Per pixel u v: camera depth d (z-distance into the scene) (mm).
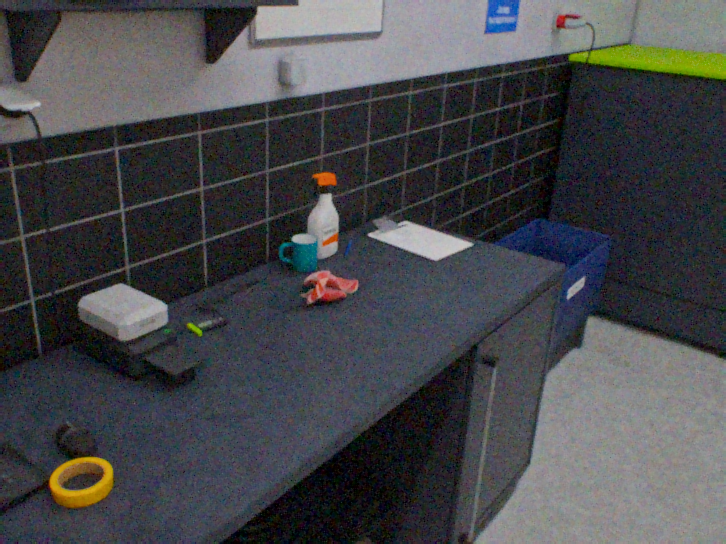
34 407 1435
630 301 3788
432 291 2046
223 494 1230
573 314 3248
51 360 1601
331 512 2203
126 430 1381
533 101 3482
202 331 1753
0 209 1449
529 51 3304
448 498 2082
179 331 1754
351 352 1702
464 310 1942
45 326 1610
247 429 1403
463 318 1897
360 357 1682
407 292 2031
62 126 1517
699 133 3341
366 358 1679
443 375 1954
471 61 2884
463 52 2811
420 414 2049
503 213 3566
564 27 3418
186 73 1743
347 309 1912
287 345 1717
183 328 1769
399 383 1586
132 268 1765
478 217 3337
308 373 1605
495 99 3138
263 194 2080
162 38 1659
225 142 1901
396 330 1816
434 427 2031
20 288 1534
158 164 1741
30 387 1499
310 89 2132
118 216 1688
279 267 2150
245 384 1551
